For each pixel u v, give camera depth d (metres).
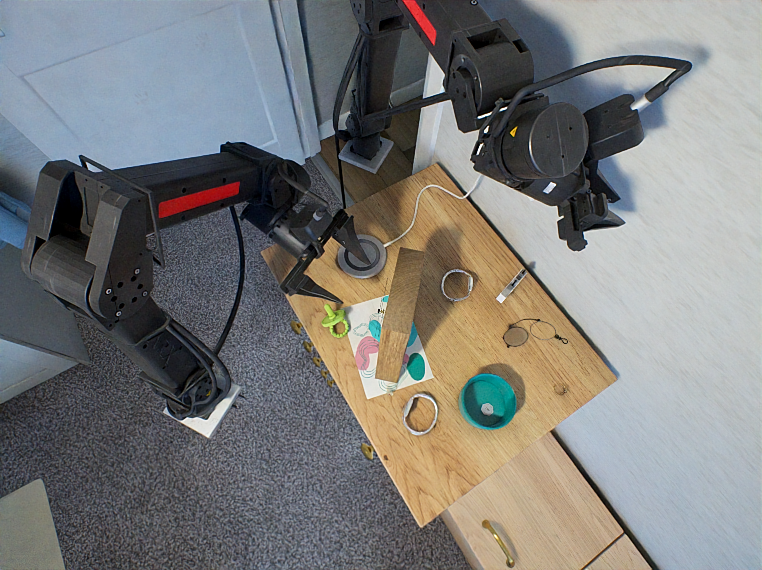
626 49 0.448
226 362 1.709
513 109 0.350
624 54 0.452
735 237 0.447
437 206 0.849
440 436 0.672
